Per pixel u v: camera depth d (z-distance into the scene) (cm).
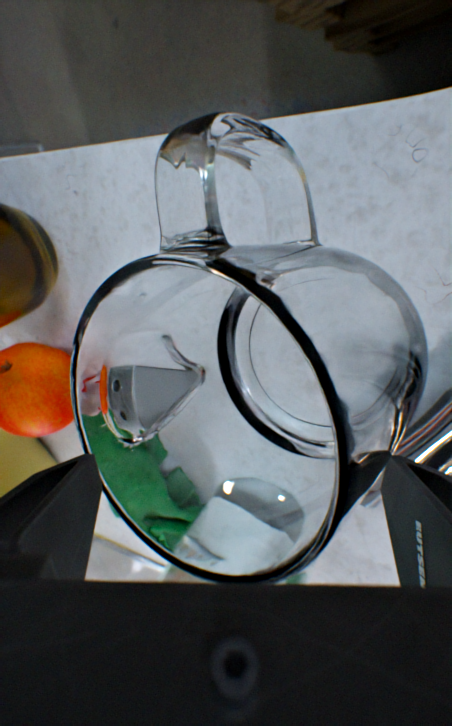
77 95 125.7
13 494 10.0
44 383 28.2
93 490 11.7
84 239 26.7
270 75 98.4
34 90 132.3
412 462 11.0
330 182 18.1
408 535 10.1
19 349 29.2
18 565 5.5
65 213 26.5
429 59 84.4
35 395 27.8
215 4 97.6
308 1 47.3
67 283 29.6
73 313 30.8
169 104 113.3
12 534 7.9
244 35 97.3
